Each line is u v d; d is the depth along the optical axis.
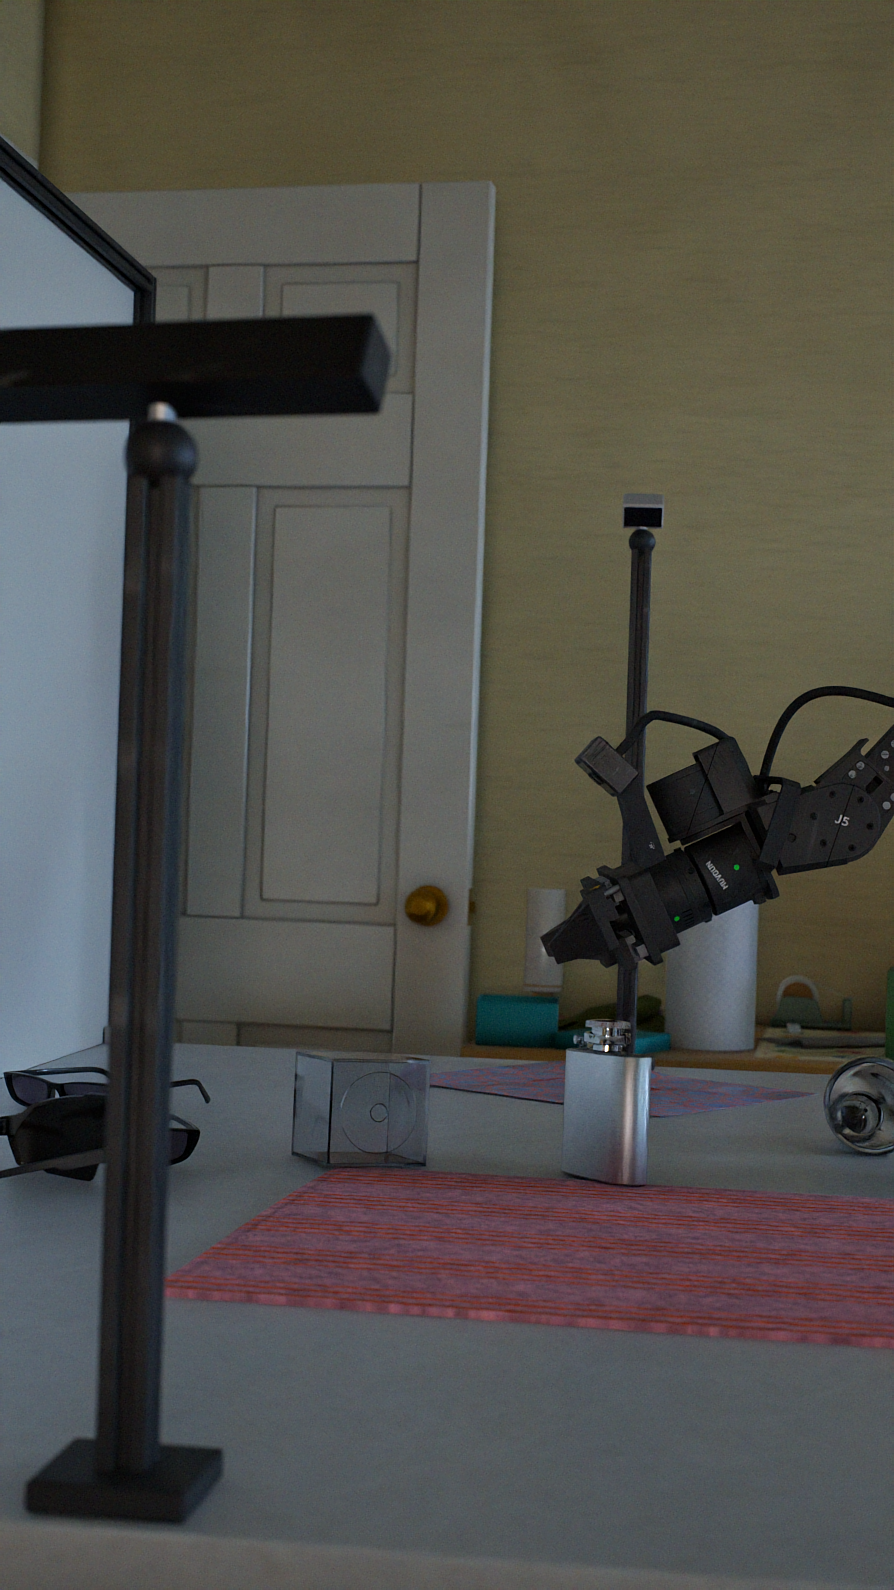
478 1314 1.157
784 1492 0.875
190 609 3.511
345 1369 1.045
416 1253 1.304
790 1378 1.056
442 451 3.421
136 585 0.836
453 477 3.417
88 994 2.350
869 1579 0.776
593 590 3.594
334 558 3.458
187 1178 1.562
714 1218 1.451
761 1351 1.108
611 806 3.586
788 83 3.548
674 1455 0.921
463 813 3.407
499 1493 0.862
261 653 3.485
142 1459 0.833
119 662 2.424
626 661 3.584
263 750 3.483
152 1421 0.845
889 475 3.514
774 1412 0.994
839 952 3.520
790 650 3.538
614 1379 1.043
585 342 3.601
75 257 2.222
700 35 3.574
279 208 3.480
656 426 3.579
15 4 3.641
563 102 3.612
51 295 2.152
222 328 0.830
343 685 3.452
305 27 3.689
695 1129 1.895
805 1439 0.951
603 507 3.593
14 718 2.086
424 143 3.651
